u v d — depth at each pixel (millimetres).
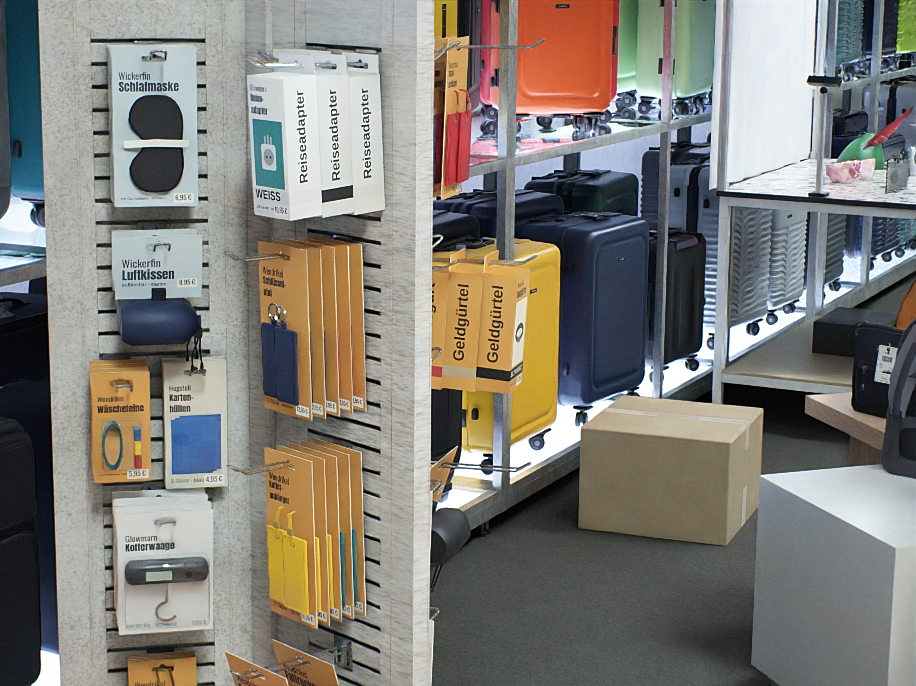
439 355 3038
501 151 5699
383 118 2639
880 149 7789
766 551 4720
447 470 3158
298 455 2746
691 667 4916
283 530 2757
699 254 7386
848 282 9486
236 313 2908
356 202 2624
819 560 4485
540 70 6352
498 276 2985
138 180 2724
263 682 2750
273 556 2781
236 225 2882
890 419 4731
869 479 4703
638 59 7086
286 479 2739
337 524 2742
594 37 6381
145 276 2753
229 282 2896
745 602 5398
